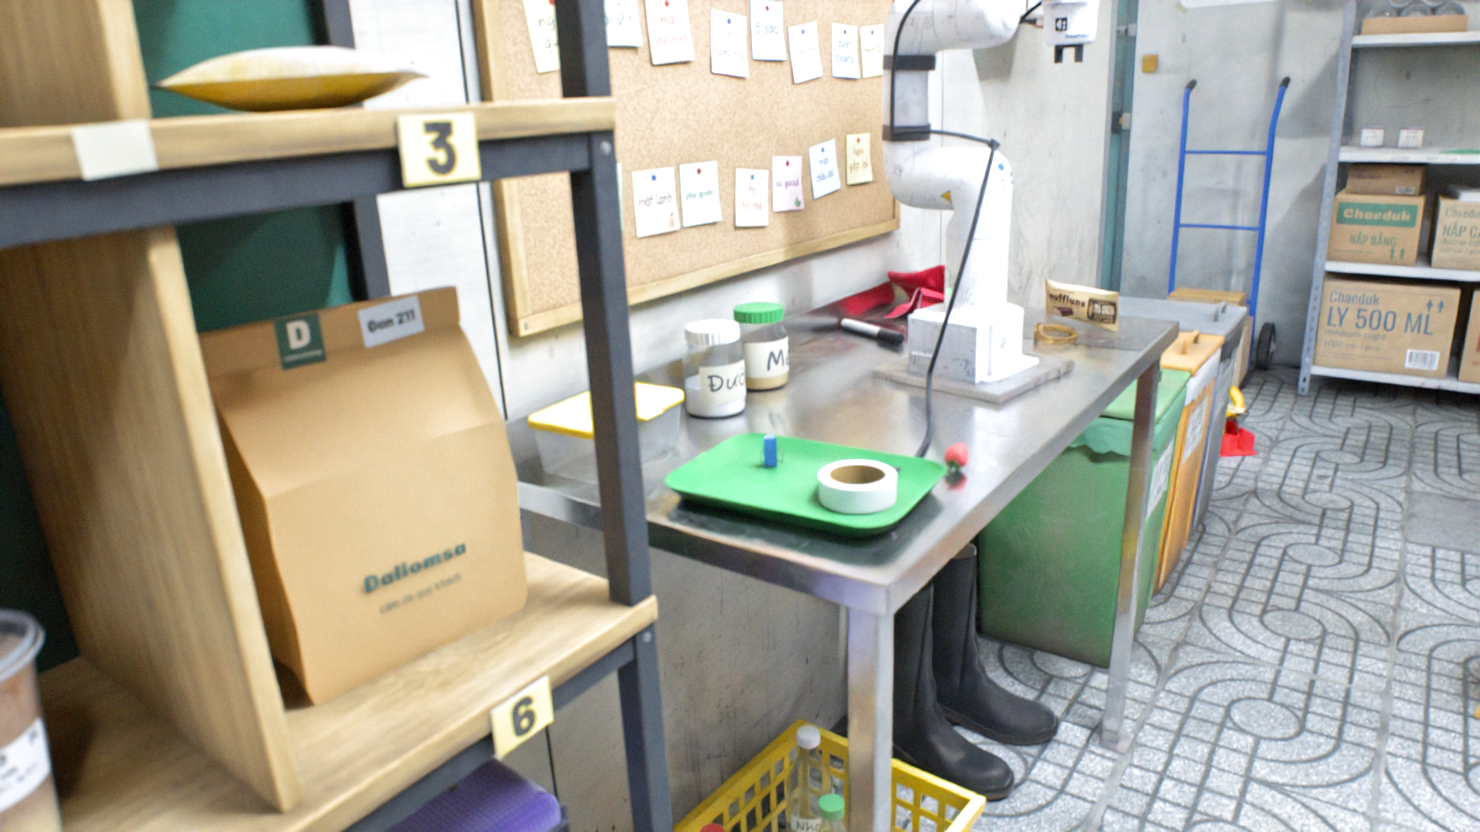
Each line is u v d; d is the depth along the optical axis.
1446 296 3.265
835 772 1.523
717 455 0.991
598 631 0.692
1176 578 2.320
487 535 0.689
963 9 1.115
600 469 0.700
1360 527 2.526
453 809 0.760
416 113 0.504
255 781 0.529
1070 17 1.266
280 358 0.603
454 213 0.931
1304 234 3.833
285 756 0.513
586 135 0.615
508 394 1.022
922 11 1.155
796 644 1.626
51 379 0.549
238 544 0.475
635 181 1.115
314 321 0.616
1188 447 2.165
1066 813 1.580
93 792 0.537
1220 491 2.801
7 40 0.456
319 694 0.614
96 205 0.391
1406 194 3.340
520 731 0.634
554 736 1.161
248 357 0.589
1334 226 3.430
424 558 0.651
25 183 0.369
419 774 0.571
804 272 1.470
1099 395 1.169
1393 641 2.001
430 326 0.679
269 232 0.754
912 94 1.223
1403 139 3.382
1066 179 2.436
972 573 1.744
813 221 1.447
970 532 0.866
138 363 0.461
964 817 1.327
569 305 1.054
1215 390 2.366
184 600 0.514
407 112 0.500
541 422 0.964
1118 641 1.677
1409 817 1.512
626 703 0.761
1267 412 3.447
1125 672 1.687
